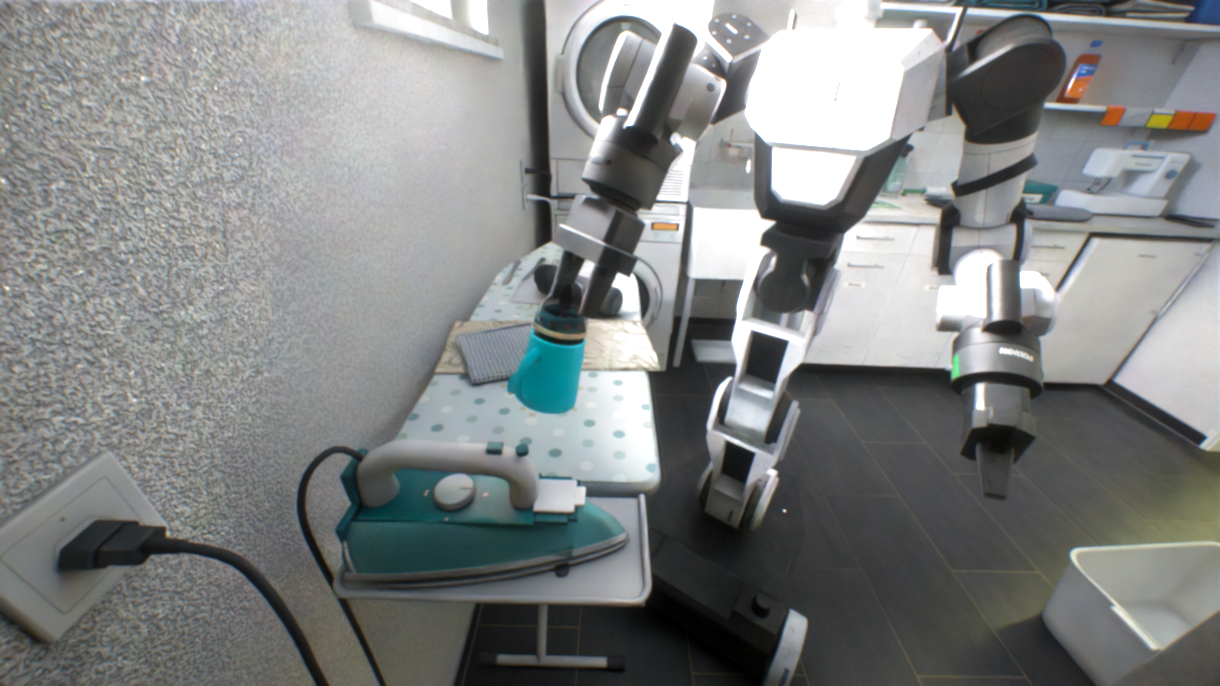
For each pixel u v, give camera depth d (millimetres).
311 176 486
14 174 241
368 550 417
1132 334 2195
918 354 2279
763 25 2019
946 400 2242
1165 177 2012
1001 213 707
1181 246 1952
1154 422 2154
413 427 625
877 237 1951
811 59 652
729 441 1134
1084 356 2266
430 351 843
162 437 330
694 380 2299
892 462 1836
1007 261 544
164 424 331
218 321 375
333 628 558
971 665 1176
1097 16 1822
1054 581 1397
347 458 577
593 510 459
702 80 438
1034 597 1348
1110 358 2272
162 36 318
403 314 724
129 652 311
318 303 507
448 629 1005
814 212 759
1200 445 2001
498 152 1296
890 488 1711
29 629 250
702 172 2352
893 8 1777
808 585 1354
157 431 326
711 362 2449
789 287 860
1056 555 1480
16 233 243
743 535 1306
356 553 417
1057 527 1581
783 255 839
